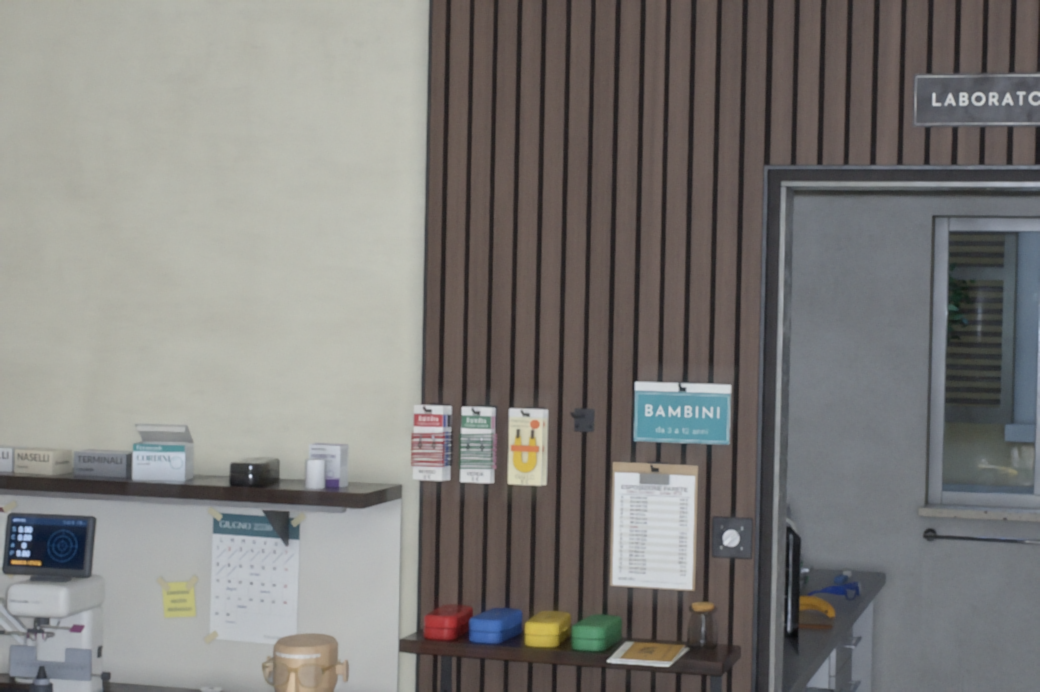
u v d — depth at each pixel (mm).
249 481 3902
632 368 3851
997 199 6883
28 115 4254
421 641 3772
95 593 3984
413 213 4006
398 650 4022
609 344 3875
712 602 3812
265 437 4107
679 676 3854
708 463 3831
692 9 3821
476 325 3940
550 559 3904
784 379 3838
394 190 4017
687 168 3815
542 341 3901
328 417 4066
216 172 4130
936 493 7095
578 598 3893
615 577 3836
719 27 3812
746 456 3789
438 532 3992
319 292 4068
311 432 4077
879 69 3705
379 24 4021
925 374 6962
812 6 3739
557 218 3889
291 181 4082
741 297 3787
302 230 4076
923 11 3680
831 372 7057
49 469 4057
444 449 3888
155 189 4171
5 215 4274
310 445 3935
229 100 4119
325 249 4062
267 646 4101
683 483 3796
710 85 3798
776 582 3808
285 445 4094
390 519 4019
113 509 4198
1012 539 6813
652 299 3837
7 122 4269
